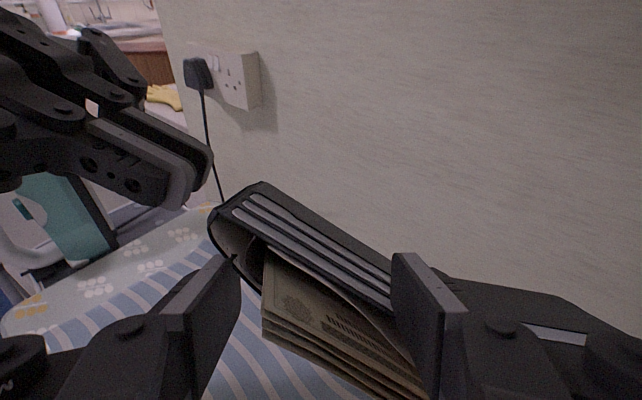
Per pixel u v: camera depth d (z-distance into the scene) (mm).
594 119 247
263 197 124
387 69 337
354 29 340
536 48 249
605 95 236
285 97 460
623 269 284
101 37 149
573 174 274
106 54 138
